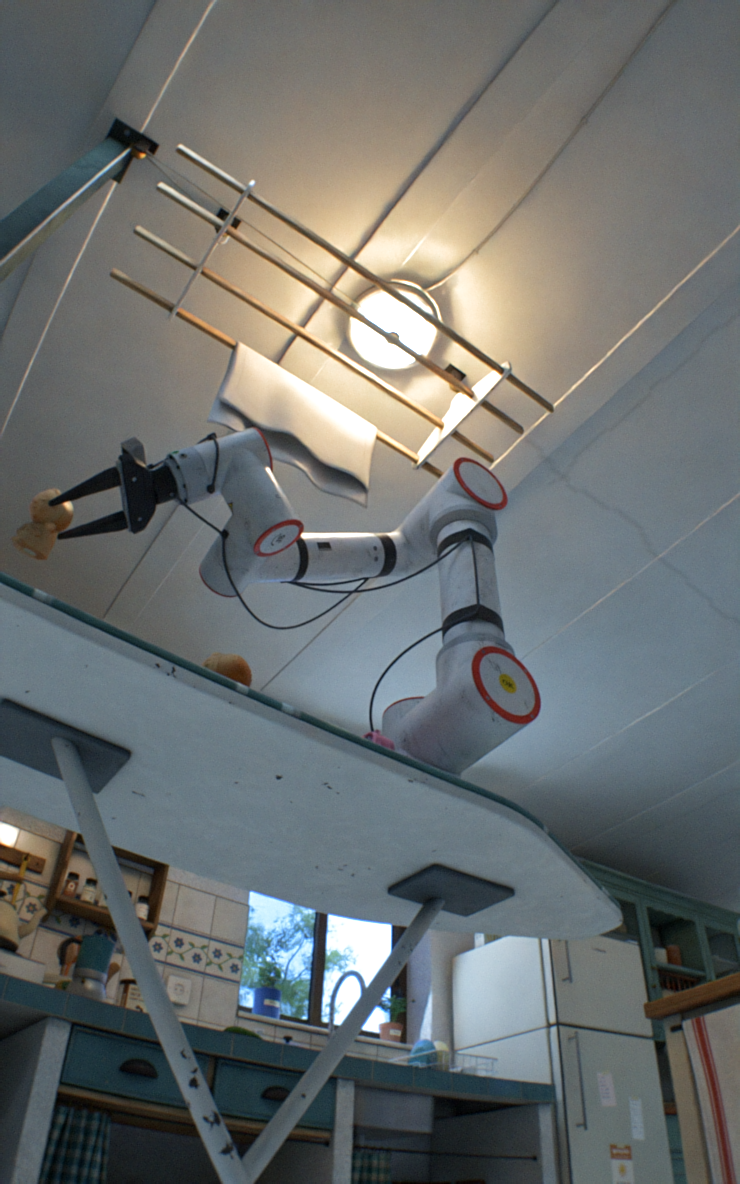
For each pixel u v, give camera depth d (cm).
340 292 185.8
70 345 202.1
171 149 165.1
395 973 86.3
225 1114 173.1
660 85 151.4
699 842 404.9
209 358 205.0
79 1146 147.1
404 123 160.8
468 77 153.1
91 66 151.0
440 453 225.9
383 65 151.9
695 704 311.6
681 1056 130.0
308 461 168.3
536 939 282.0
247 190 148.7
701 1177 113.6
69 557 260.0
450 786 80.6
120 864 255.6
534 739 330.9
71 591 272.3
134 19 144.3
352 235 180.2
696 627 277.2
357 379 209.0
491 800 83.4
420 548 131.5
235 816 84.5
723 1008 129.0
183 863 94.6
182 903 261.0
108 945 186.3
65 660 65.4
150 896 252.3
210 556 109.9
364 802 81.1
